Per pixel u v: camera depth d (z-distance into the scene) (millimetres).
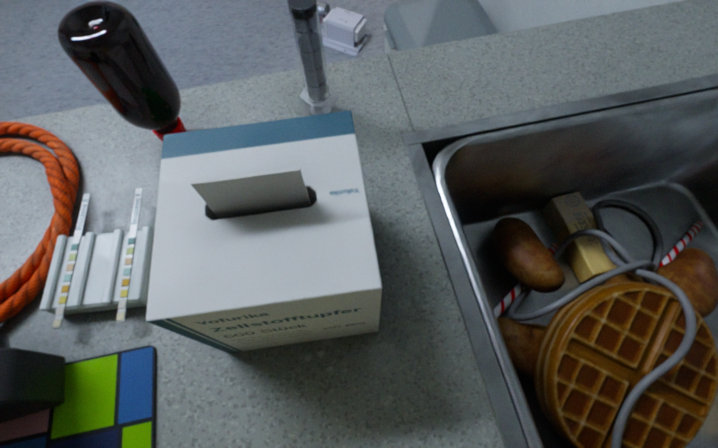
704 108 371
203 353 275
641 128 381
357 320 233
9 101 1620
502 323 403
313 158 209
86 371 271
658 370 345
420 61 389
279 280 180
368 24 1743
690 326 335
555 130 352
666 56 380
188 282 182
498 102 363
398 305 285
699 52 381
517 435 245
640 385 348
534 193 467
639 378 357
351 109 366
